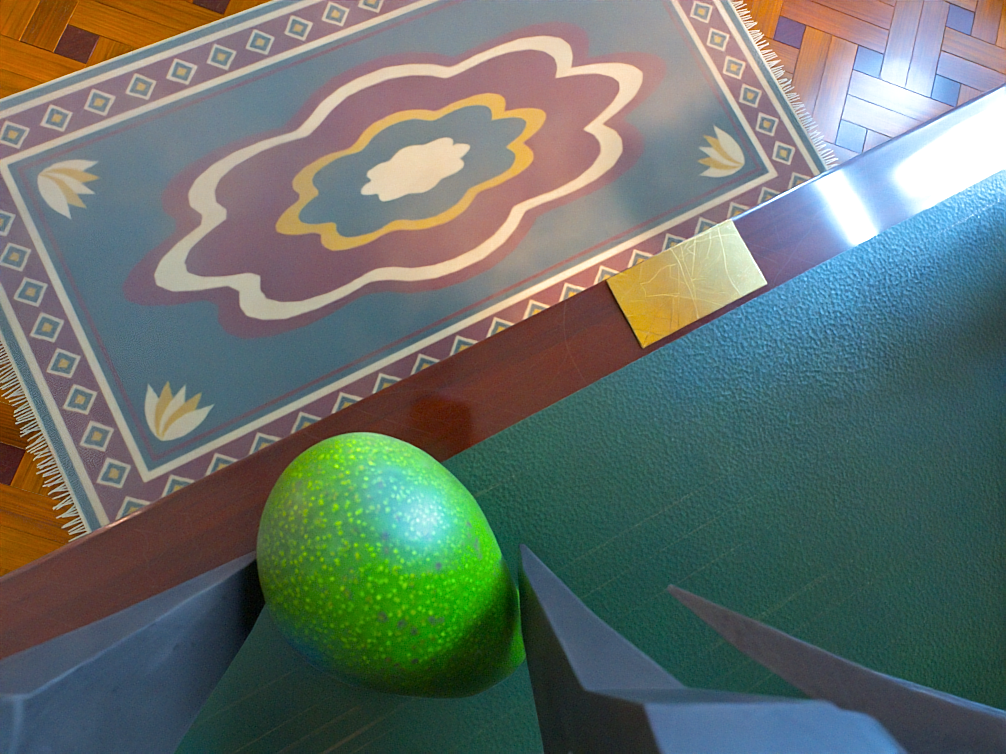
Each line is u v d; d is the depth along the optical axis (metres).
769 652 0.073
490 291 0.925
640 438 0.154
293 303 0.889
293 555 0.087
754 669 0.149
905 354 0.166
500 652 0.106
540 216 0.952
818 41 1.066
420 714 0.139
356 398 0.879
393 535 0.089
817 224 0.169
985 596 0.158
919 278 0.169
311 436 0.145
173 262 0.878
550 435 0.151
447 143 0.952
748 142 1.013
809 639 0.151
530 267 0.938
